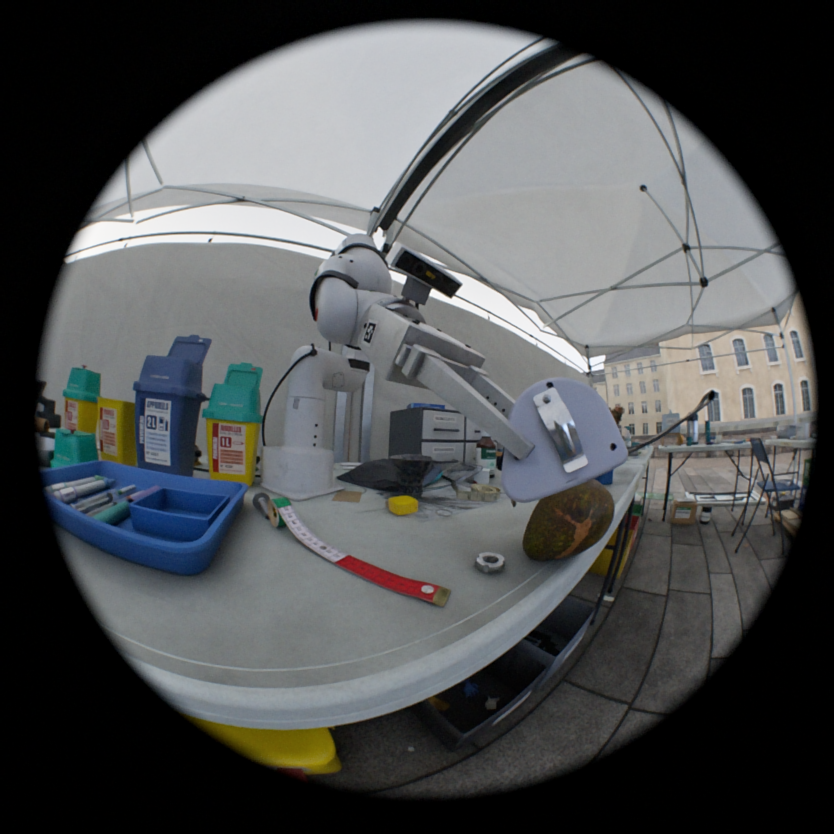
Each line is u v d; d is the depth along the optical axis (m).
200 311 0.564
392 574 0.151
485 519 0.286
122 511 0.065
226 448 0.289
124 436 0.162
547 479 0.097
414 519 0.285
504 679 0.346
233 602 0.074
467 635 0.086
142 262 0.314
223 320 0.631
